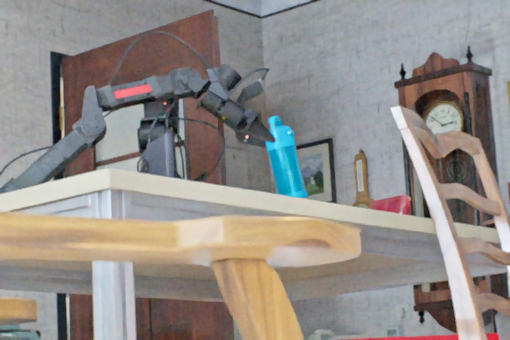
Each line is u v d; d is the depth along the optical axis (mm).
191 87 3123
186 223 1276
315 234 1309
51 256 1254
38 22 5633
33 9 5623
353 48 6438
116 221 1236
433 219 2606
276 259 1386
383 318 6154
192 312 4995
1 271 3032
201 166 5045
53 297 5449
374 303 6196
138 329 5169
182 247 1273
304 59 6634
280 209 2513
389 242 2820
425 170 2621
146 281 3391
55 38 5695
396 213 3073
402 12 6269
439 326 5950
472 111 5746
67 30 5758
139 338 5165
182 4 6382
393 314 6119
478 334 2536
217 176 4986
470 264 3116
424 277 3428
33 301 1913
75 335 5409
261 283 1370
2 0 5496
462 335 2553
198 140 5070
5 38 5475
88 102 3091
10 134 5412
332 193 6405
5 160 5370
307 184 6519
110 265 2164
